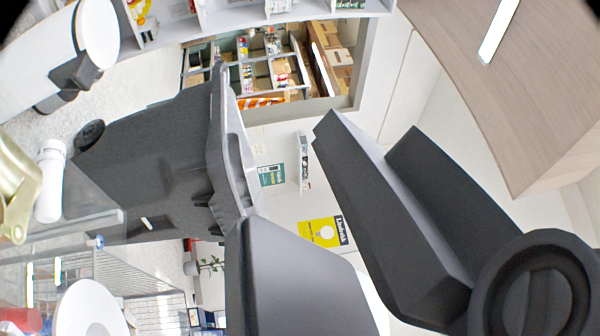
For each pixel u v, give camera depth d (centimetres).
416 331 359.7
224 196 140.0
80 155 143.5
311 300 5.4
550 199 136.1
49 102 112.6
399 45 222.9
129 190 137.7
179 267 339.0
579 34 58.1
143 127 148.1
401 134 350.7
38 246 110.1
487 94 124.8
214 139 130.7
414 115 319.2
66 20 64.8
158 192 139.2
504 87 110.9
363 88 265.8
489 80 119.9
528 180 110.1
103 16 79.6
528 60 90.0
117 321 37.7
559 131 85.2
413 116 320.7
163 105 157.1
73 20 65.5
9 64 62.5
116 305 38.9
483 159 227.5
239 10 163.9
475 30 116.0
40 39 63.9
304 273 5.9
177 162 132.1
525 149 108.1
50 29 64.1
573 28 59.6
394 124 329.4
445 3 129.7
